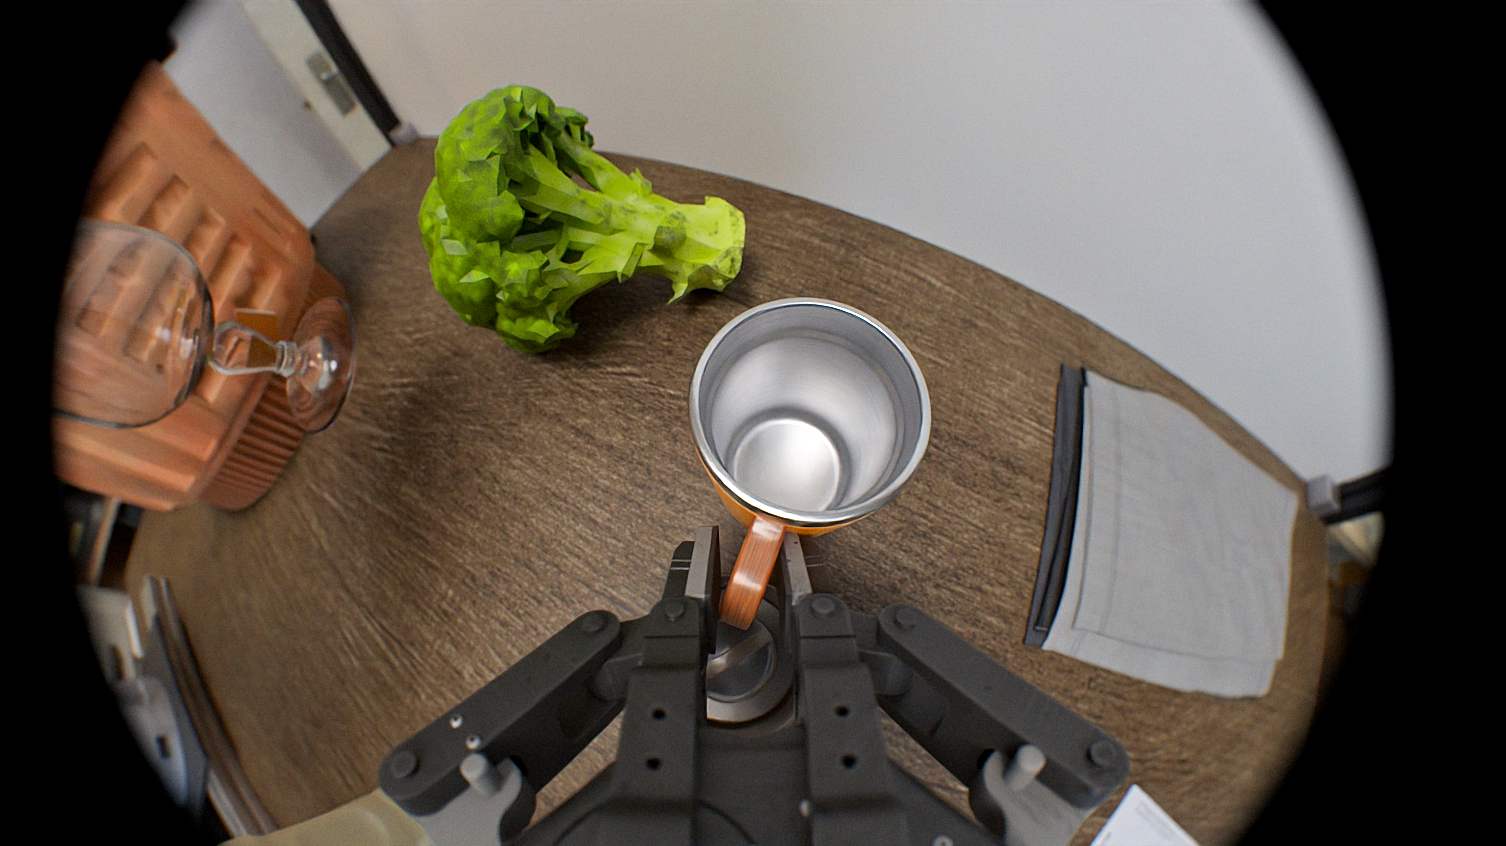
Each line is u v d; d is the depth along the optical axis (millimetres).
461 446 218
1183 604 133
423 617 178
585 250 188
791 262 254
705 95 236
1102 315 213
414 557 192
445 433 222
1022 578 166
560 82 269
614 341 238
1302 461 141
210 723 123
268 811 108
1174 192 122
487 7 211
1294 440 140
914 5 131
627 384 226
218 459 160
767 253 258
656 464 206
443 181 119
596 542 191
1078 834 102
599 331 242
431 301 270
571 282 179
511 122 124
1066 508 171
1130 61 92
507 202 129
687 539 189
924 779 133
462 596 182
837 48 171
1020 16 108
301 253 210
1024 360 214
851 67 177
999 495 185
